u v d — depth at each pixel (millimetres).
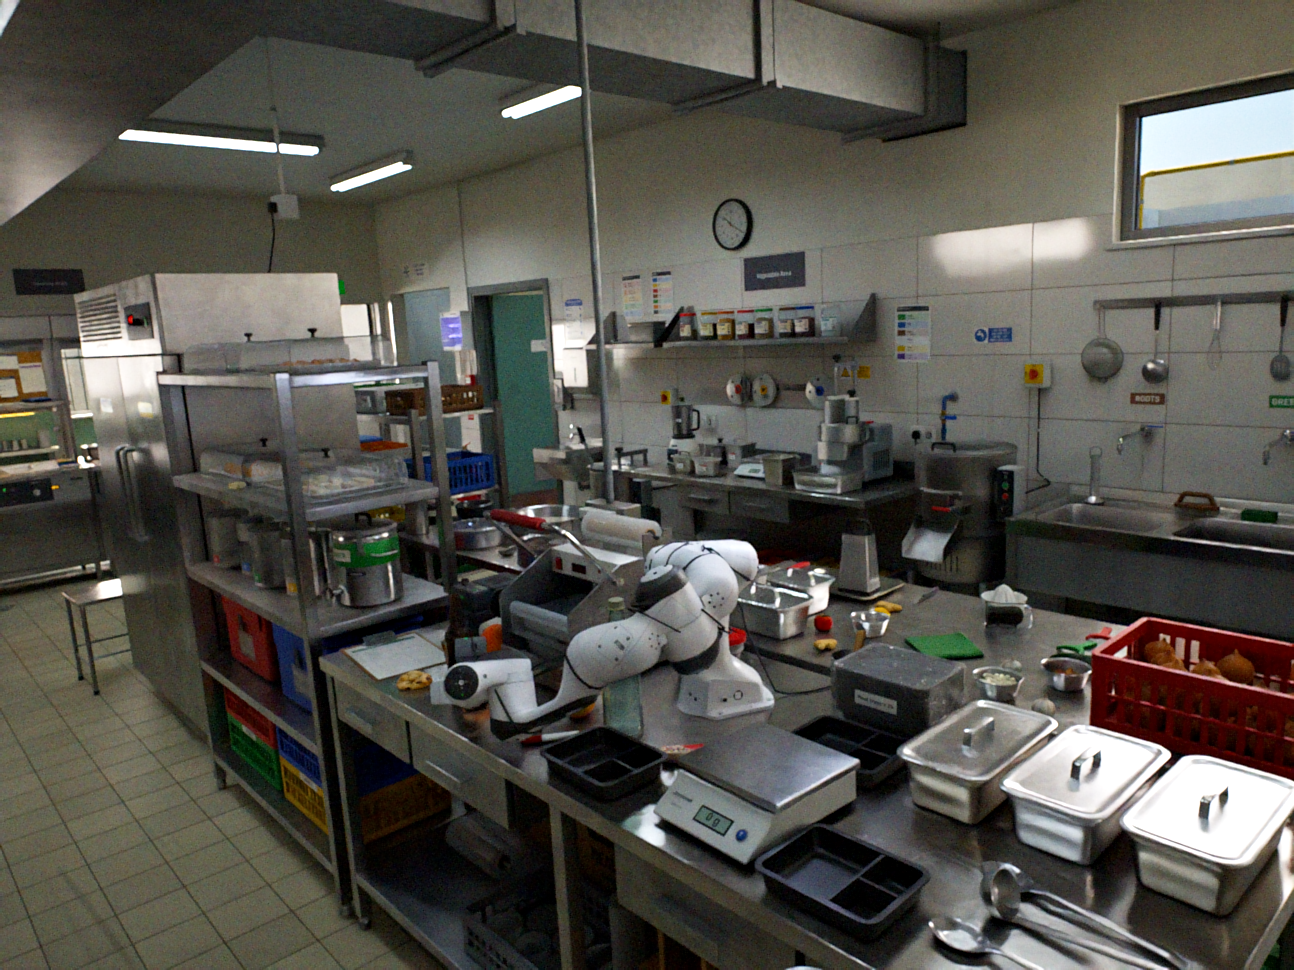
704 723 2023
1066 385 4187
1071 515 4035
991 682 2085
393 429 9119
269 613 2840
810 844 1510
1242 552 3191
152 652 4326
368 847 2874
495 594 2392
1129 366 3974
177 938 2731
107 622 5964
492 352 7891
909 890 1336
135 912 2868
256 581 3105
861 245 4863
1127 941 1267
